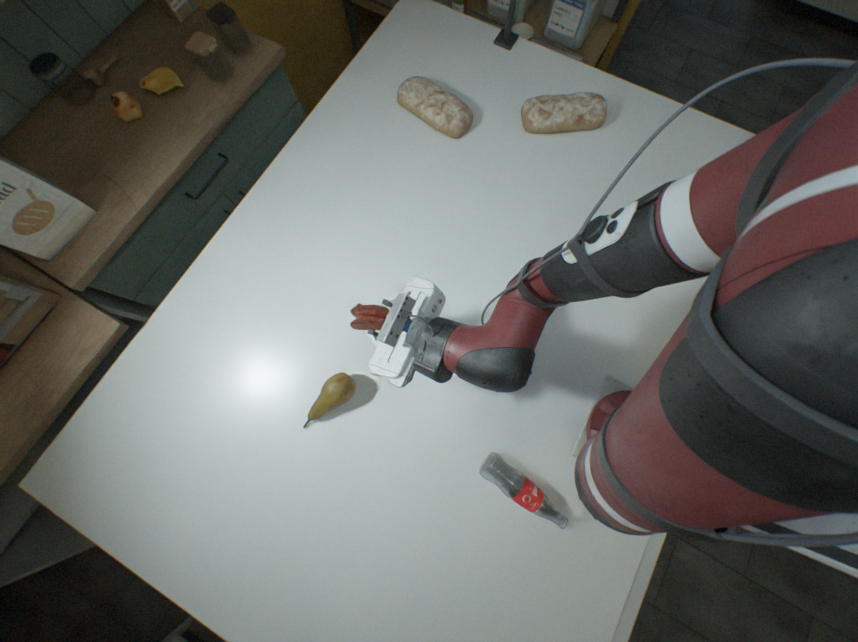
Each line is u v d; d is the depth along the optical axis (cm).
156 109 93.7
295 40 157.3
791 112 200.4
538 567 71.3
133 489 75.4
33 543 122.6
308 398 79.9
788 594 142.0
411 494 74.8
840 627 139.1
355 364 81.7
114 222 85.4
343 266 87.9
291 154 96.1
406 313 54.5
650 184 93.1
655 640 138.4
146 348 83.0
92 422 78.9
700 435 16.2
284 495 74.9
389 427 78.2
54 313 84.0
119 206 86.5
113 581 144.6
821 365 11.1
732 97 203.2
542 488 74.9
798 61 26.0
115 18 99.7
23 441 76.8
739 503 17.8
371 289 86.3
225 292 86.3
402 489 75.0
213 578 71.1
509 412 78.8
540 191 92.8
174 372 81.5
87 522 73.8
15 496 103.5
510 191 92.9
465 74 102.6
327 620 69.2
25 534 124.0
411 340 59.1
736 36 214.5
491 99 100.3
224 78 96.2
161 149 90.6
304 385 80.6
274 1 139.9
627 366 81.2
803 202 13.2
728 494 17.7
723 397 14.3
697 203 25.3
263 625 69.1
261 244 89.5
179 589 70.7
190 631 139.7
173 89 95.4
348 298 85.8
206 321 84.5
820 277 11.0
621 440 24.6
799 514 16.4
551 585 70.5
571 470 75.8
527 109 94.0
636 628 139.4
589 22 137.7
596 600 69.8
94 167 89.4
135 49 98.9
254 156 114.0
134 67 97.3
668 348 18.1
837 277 10.7
